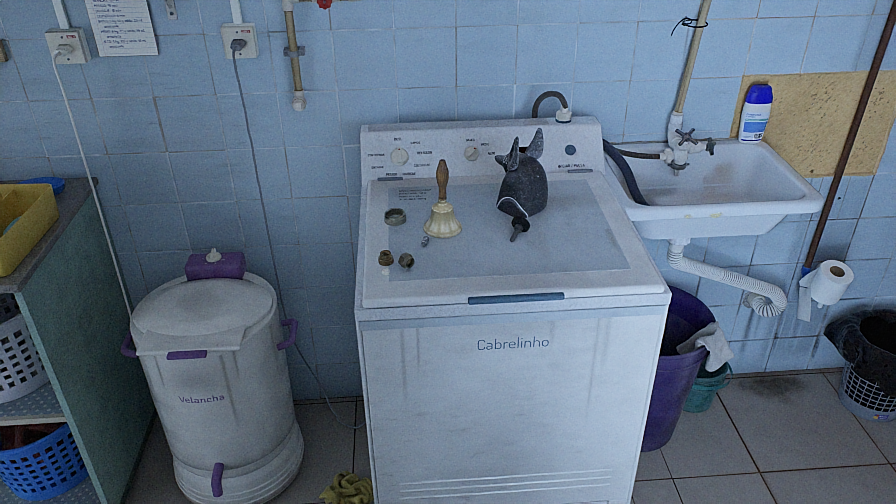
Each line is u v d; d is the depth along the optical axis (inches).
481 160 69.83
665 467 85.09
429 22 69.63
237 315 69.97
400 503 64.88
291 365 91.53
